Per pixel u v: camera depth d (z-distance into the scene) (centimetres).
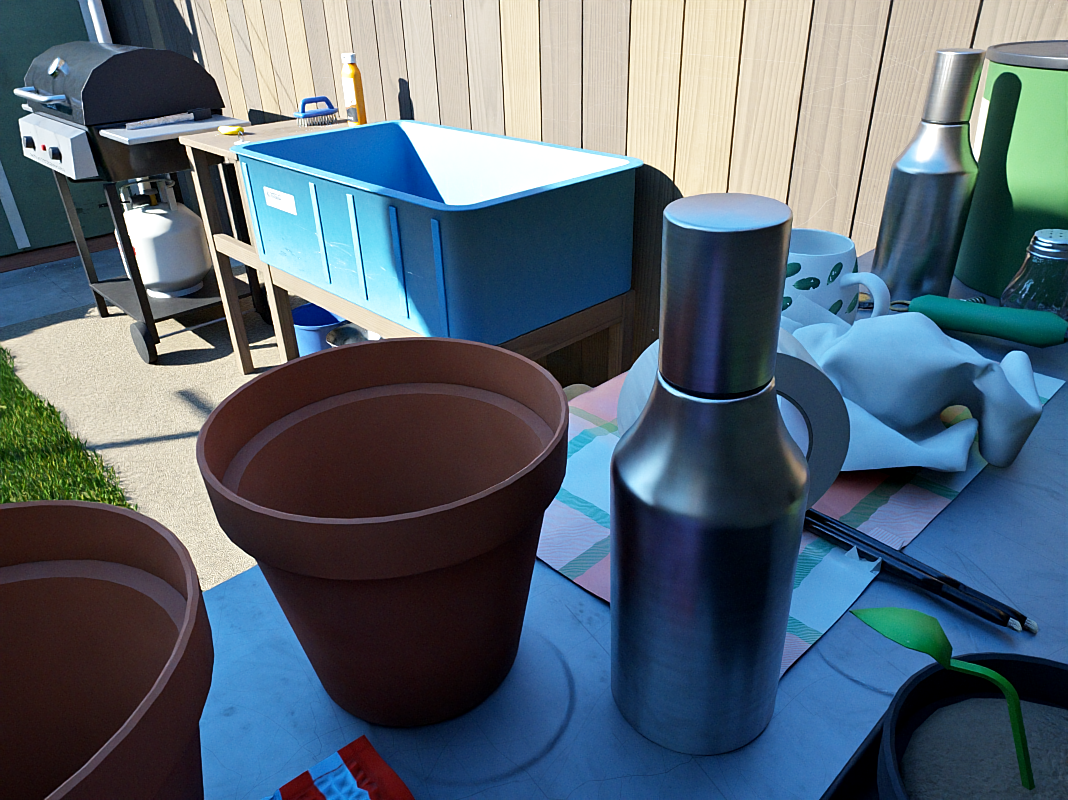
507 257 153.6
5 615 27.6
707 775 32.0
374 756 32.5
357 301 180.7
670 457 27.0
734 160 161.5
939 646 21.2
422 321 163.2
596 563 43.4
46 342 292.5
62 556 27.8
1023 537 44.6
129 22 365.9
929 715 25.1
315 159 216.8
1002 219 73.5
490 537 27.7
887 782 21.7
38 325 307.5
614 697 35.2
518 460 37.1
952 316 67.8
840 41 138.0
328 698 35.9
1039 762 22.3
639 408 41.0
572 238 165.1
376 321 182.1
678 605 28.7
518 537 30.2
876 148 140.0
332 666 32.1
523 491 28.0
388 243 162.0
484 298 153.0
